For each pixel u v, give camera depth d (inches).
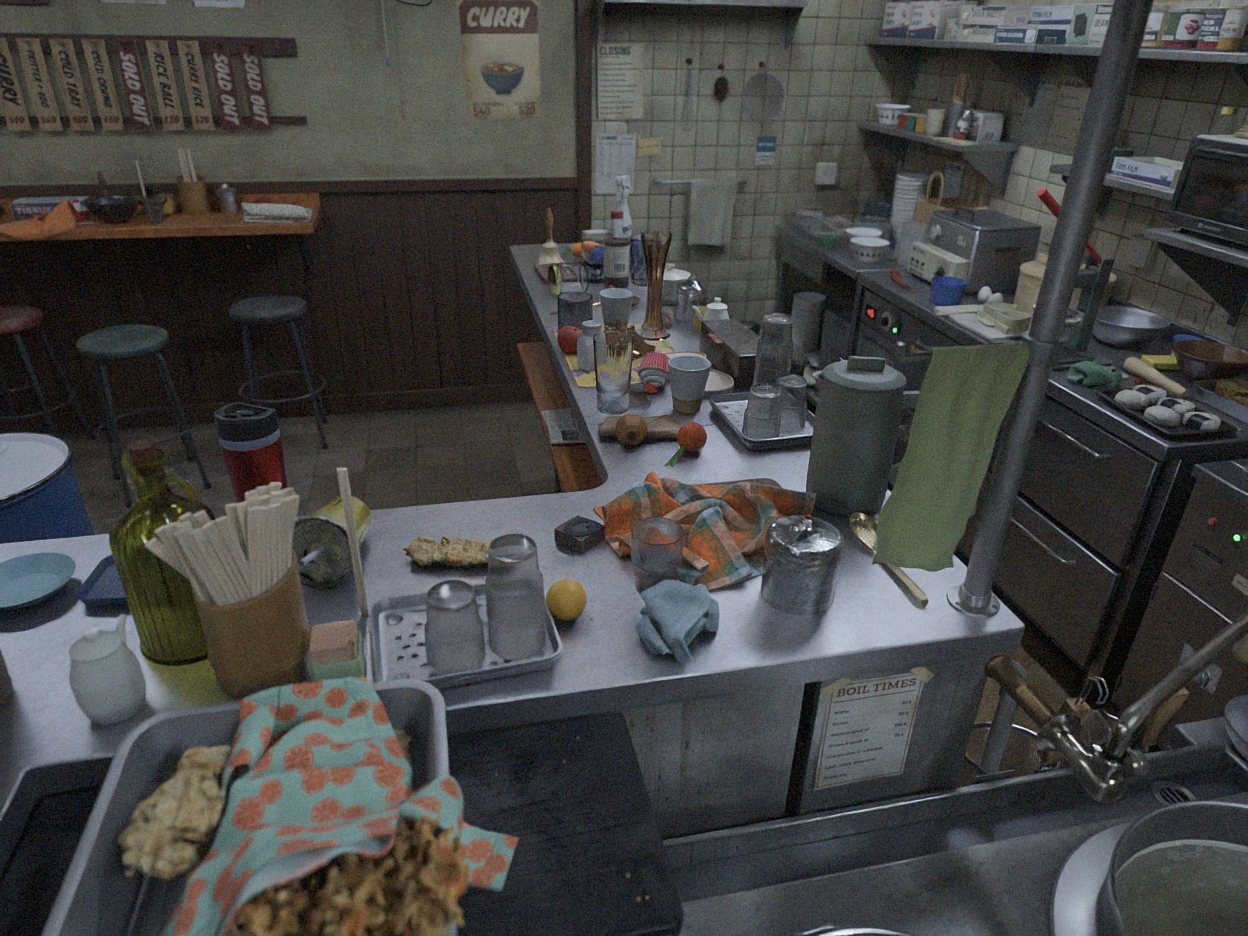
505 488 128.96
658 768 40.74
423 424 148.67
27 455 76.60
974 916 39.23
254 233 122.67
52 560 42.97
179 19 119.78
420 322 147.50
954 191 136.95
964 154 121.26
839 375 46.79
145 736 31.73
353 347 146.99
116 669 33.13
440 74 130.20
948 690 42.72
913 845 44.05
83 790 33.98
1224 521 70.54
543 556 45.20
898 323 116.51
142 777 31.20
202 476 126.07
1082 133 31.89
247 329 128.93
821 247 137.30
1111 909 36.54
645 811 32.62
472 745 35.40
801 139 147.07
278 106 127.47
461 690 36.05
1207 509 72.03
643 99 138.31
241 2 120.29
